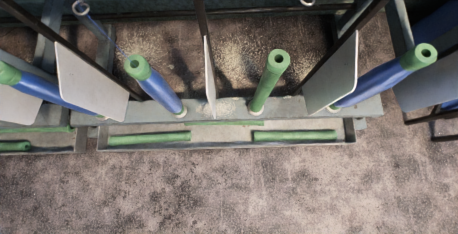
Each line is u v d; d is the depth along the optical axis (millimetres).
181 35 1145
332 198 949
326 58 513
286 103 802
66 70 435
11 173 1004
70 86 445
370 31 1126
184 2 1039
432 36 932
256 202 952
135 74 424
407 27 694
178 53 1122
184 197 964
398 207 935
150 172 991
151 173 990
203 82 1083
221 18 1162
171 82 1087
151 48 1132
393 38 729
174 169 992
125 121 800
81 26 1171
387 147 993
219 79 1085
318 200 949
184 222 941
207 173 985
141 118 801
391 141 998
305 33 1132
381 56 1093
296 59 1100
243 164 990
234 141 978
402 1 716
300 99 804
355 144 999
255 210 945
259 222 934
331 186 960
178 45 1132
